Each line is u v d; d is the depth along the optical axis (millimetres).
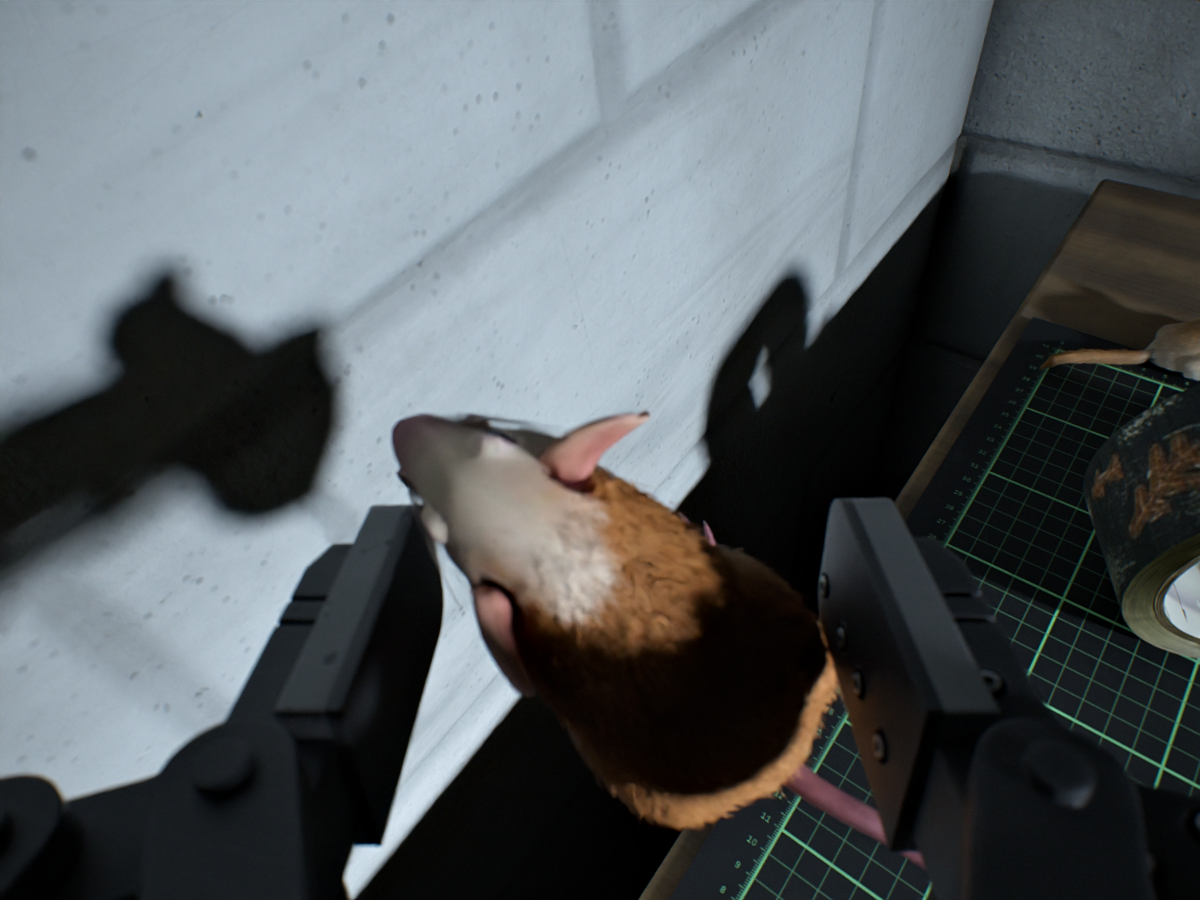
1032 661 318
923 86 469
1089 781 63
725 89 294
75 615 175
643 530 90
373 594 89
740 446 480
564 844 533
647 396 349
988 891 57
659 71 258
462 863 405
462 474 86
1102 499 299
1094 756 66
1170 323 432
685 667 82
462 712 334
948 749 73
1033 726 69
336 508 222
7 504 151
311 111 167
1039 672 315
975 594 91
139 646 192
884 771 85
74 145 135
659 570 87
